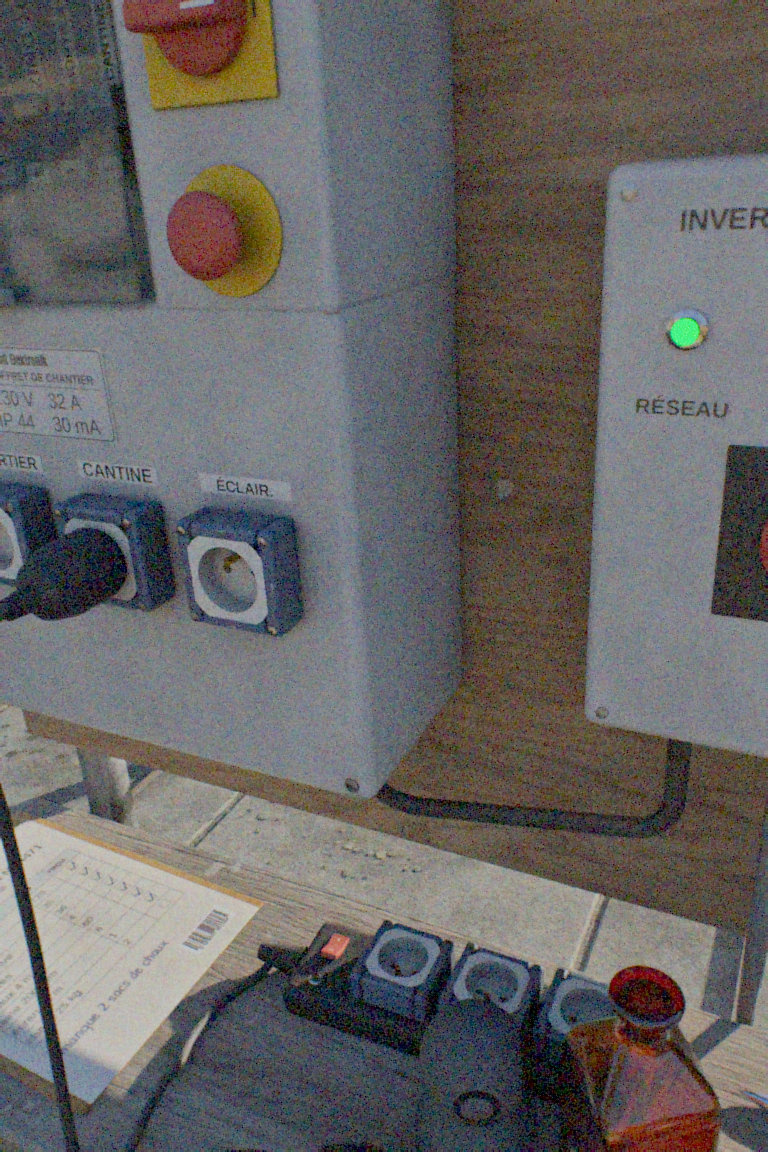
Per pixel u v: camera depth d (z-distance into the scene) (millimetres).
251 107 409
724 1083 644
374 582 510
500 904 1081
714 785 622
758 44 448
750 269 399
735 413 426
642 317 427
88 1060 685
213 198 408
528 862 723
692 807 636
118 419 518
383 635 530
